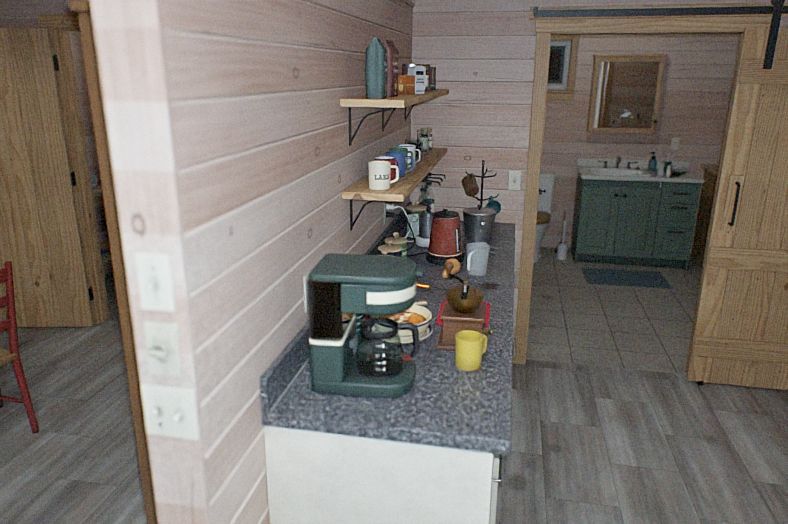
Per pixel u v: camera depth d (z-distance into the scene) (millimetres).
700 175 5810
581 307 4703
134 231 1133
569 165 6020
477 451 1456
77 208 4094
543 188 5934
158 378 1220
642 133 5804
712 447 2961
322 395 1632
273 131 1517
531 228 3528
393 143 3036
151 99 1051
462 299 1861
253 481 1533
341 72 2067
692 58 5541
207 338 1245
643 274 5467
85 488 2646
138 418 1772
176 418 1215
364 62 2366
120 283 1650
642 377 3631
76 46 4877
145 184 1100
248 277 1424
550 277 5386
